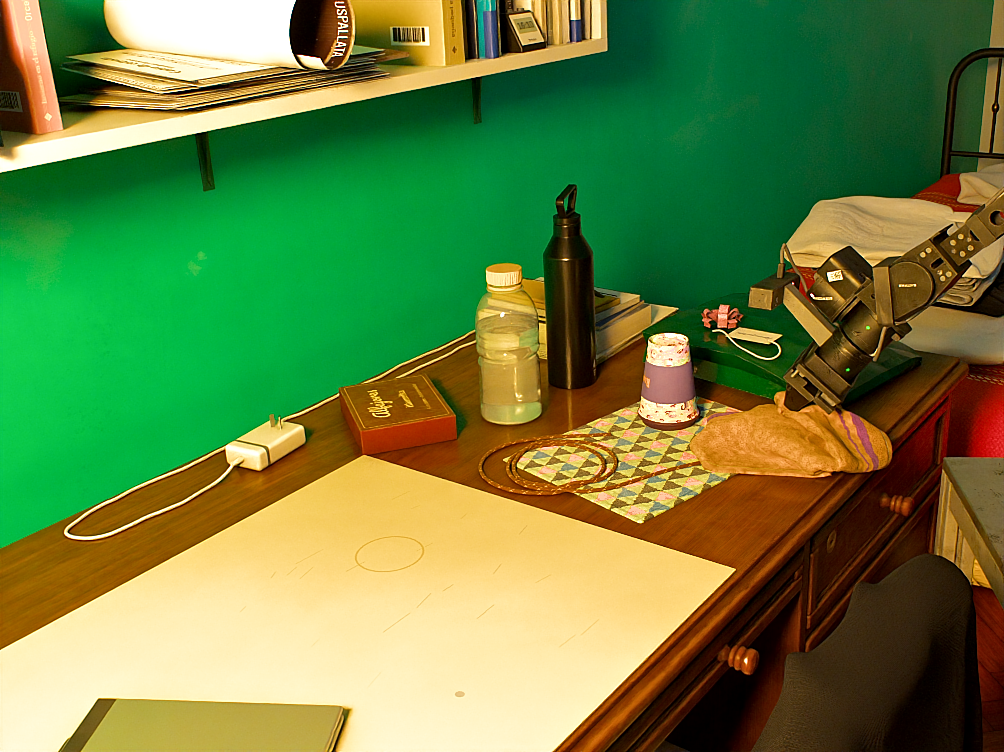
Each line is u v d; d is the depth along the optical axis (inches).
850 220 90.89
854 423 54.90
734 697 56.39
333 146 64.21
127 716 37.92
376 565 47.54
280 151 61.18
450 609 44.09
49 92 42.57
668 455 55.99
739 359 63.10
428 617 43.66
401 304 71.30
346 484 54.88
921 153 146.98
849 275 51.58
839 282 51.95
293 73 48.99
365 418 59.11
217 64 48.18
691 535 48.67
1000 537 48.73
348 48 48.82
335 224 65.45
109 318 54.58
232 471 57.25
